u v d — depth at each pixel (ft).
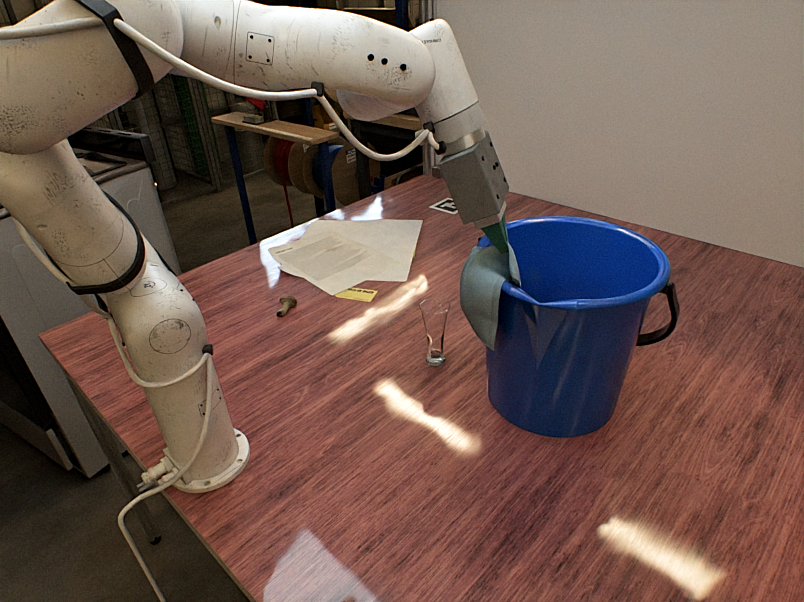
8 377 4.861
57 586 4.721
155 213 5.537
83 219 1.783
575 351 2.372
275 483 2.559
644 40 4.101
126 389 3.201
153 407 2.340
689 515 2.299
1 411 5.763
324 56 1.662
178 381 2.192
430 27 1.960
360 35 1.676
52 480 5.749
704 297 3.729
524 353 2.490
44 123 1.401
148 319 2.039
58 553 4.999
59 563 4.911
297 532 2.329
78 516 5.342
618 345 2.398
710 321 3.486
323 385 3.145
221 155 15.220
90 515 5.346
